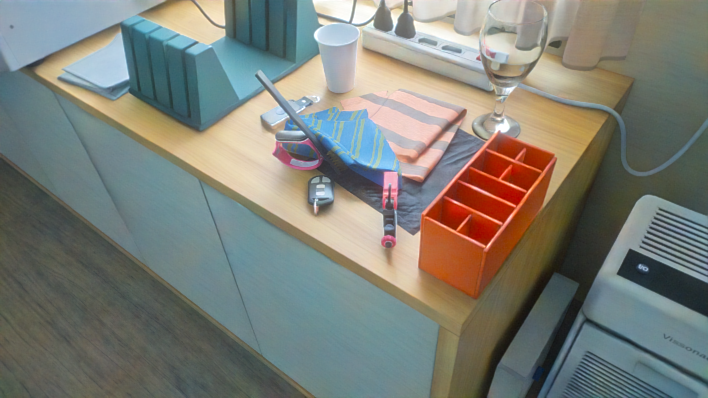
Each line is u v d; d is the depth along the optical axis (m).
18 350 1.193
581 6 0.712
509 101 0.801
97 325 1.232
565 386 0.874
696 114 0.811
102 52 0.940
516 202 0.556
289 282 0.770
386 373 0.745
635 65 0.824
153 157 0.813
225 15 0.939
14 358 1.179
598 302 0.708
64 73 0.899
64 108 0.952
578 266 1.160
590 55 0.755
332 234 0.624
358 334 0.724
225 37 0.957
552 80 0.836
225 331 1.190
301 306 0.798
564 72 0.851
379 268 0.585
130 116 0.814
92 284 1.318
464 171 0.562
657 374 0.713
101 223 1.351
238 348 1.174
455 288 0.562
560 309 0.869
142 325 1.227
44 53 0.912
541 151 0.587
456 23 0.863
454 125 0.751
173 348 1.181
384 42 0.891
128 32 0.784
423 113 0.771
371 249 0.605
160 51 0.753
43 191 1.573
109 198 1.142
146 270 1.331
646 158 0.906
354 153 0.705
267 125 0.776
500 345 0.878
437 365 0.619
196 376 1.130
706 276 0.665
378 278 0.582
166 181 0.842
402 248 0.604
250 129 0.778
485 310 0.607
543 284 1.034
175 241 1.019
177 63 0.740
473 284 0.536
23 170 1.603
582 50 0.752
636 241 0.711
